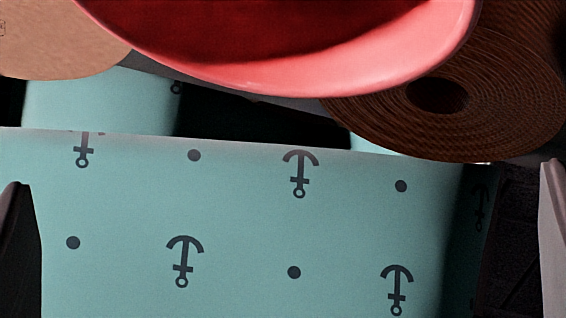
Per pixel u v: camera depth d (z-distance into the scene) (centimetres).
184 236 52.6
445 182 56.1
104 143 53.5
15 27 40.8
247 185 53.9
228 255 52.7
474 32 41.7
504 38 41.6
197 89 57.3
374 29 34.7
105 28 34.3
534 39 42.1
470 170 56.9
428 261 54.5
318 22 35.7
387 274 53.8
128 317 50.9
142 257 51.9
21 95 56.6
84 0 33.5
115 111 55.8
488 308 231.9
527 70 42.8
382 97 46.0
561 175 17.3
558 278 16.7
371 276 53.6
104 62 41.5
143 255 52.0
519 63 42.5
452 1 31.8
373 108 46.8
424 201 55.5
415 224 55.0
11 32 41.1
